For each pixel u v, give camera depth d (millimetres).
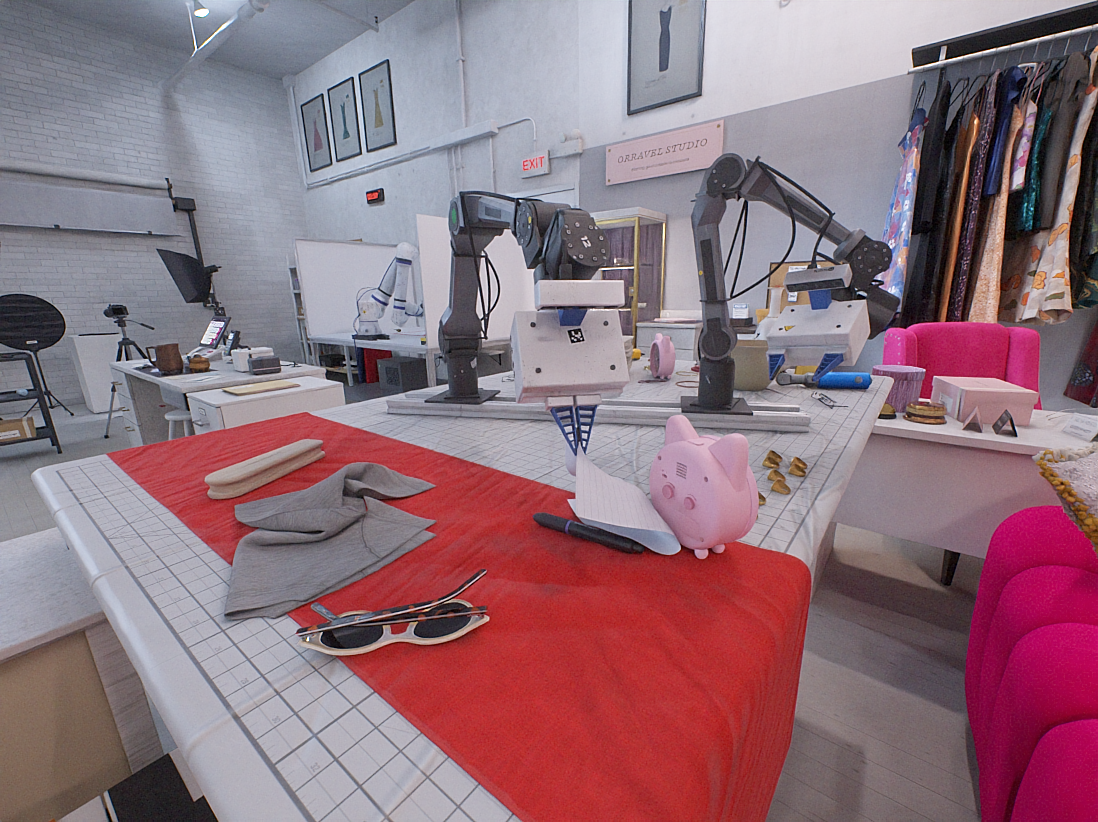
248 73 6438
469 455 769
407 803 246
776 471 649
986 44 2432
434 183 5383
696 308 3844
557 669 330
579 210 514
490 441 839
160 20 5235
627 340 1391
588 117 4056
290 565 455
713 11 3308
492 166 4787
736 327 3415
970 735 1291
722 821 278
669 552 471
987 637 1072
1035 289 2258
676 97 3572
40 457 3710
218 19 5235
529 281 4277
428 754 272
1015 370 2153
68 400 5539
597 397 533
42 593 676
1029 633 819
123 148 5589
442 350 999
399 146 5608
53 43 5049
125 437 4205
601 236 510
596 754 269
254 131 6591
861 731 1308
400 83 5366
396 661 340
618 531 504
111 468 740
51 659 619
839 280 701
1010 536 1095
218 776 263
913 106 2785
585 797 246
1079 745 600
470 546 492
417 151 5439
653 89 3662
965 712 1361
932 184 2426
